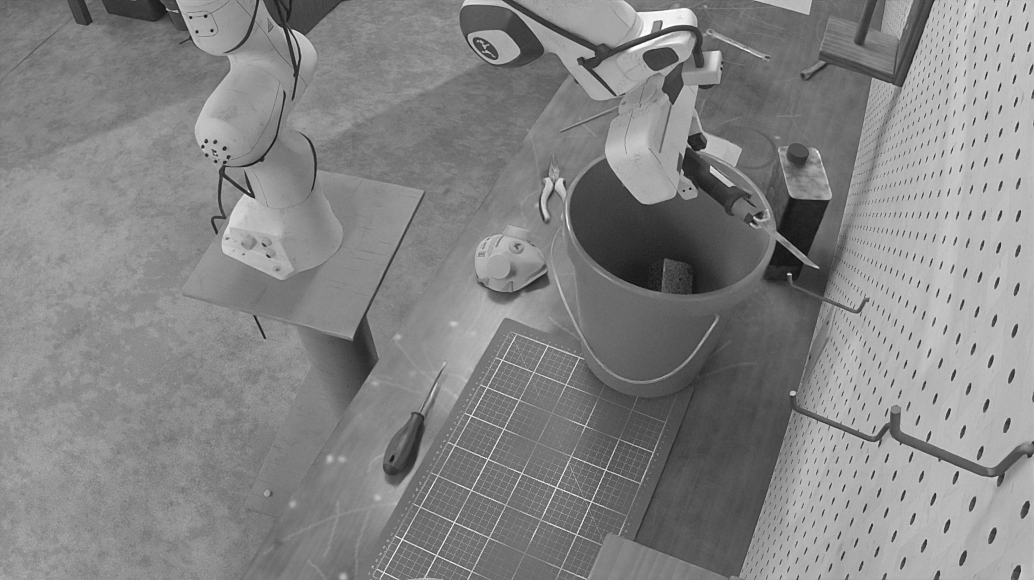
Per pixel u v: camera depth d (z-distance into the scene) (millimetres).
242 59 1103
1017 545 234
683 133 817
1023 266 327
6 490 1978
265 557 988
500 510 1024
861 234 990
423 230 2526
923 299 520
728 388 1131
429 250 2476
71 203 2645
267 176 1196
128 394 2174
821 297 790
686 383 1108
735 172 1007
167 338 2291
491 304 1226
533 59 781
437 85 2959
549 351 1170
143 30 3288
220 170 1142
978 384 342
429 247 2484
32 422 2113
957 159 537
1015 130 398
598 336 1036
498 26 745
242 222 1331
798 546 652
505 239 1233
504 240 1232
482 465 1063
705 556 983
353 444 1087
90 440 2083
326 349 1566
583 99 1511
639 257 1174
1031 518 231
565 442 1082
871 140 1220
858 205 1132
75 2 3247
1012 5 464
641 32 738
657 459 1064
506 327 1196
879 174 988
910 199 696
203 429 2109
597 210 1072
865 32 1002
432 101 2903
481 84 2957
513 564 980
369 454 1078
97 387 2188
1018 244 343
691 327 946
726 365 1154
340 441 1090
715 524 1009
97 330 2311
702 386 1134
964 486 311
